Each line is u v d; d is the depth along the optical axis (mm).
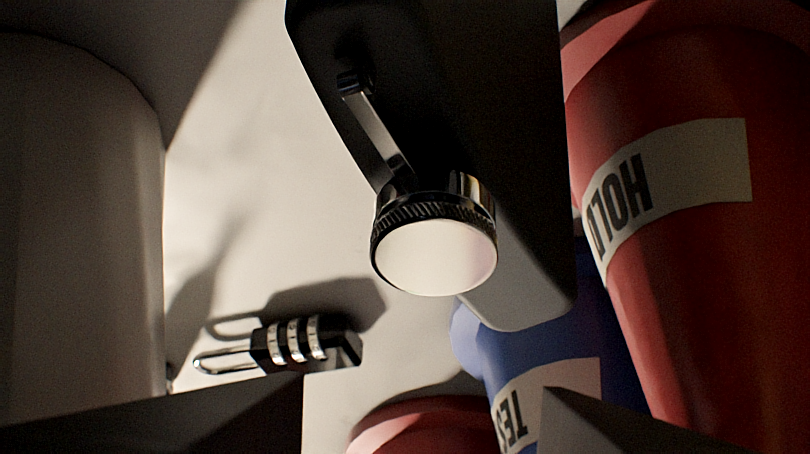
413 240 195
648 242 274
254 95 328
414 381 442
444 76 188
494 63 225
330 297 402
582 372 358
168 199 364
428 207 192
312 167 351
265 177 355
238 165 351
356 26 178
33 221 267
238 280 396
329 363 409
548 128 248
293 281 395
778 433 244
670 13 290
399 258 199
